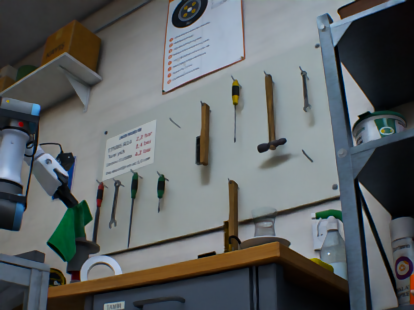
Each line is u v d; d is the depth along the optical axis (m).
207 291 1.077
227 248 1.673
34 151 1.202
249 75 2.010
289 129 1.793
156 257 1.933
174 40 2.397
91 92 2.647
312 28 1.940
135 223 2.047
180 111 2.157
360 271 0.991
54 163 1.503
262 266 1.035
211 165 1.937
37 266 1.013
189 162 2.009
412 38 1.303
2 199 1.138
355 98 1.703
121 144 2.295
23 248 2.465
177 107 2.178
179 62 2.306
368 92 1.522
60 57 2.464
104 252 2.085
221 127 1.985
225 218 1.800
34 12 2.973
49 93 2.722
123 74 2.540
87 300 1.285
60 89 2.693
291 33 1.993
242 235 1.749
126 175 2.194
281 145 1.786
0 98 1.227
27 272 0.996
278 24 2.055
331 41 1.269
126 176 2.192
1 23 3.039
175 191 1.990
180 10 2.477
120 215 2.117
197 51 2.269
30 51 3.289
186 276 1.115
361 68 1.423
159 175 1.998
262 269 1.032
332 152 1.655
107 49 2.728
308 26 1.956
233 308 1.023
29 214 2.547
